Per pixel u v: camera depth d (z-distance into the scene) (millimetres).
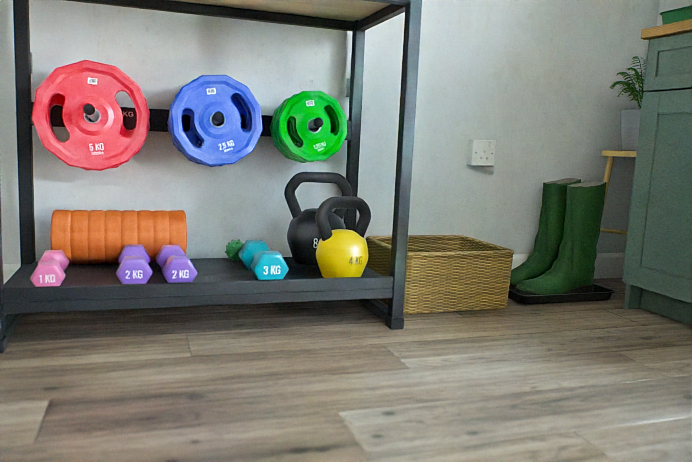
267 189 1815
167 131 1631
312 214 1663
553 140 2112
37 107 1446
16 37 1487
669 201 1655
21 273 1467
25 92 1511
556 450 935
